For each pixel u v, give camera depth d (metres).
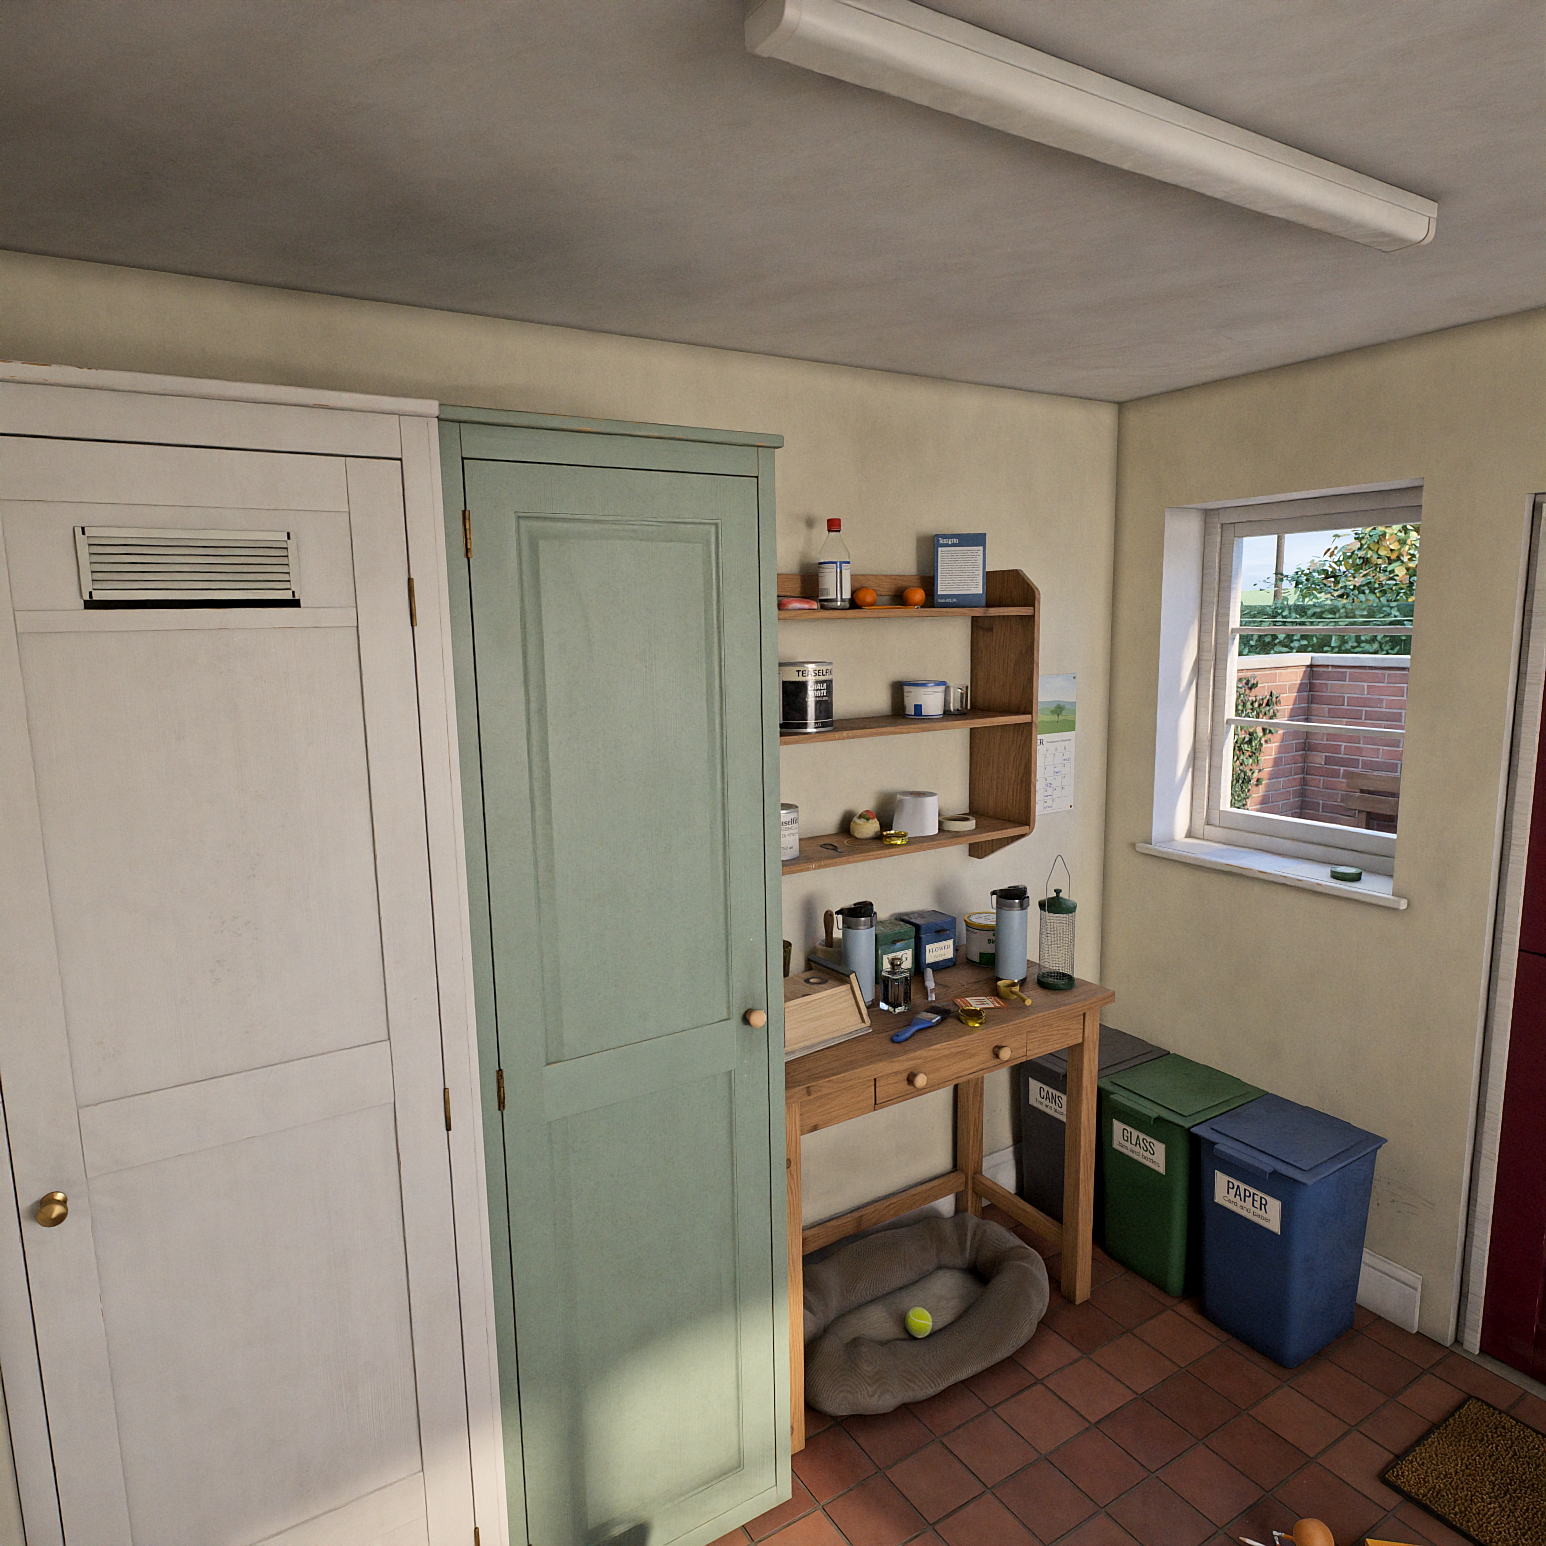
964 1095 2.987
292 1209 1.508
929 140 1.338
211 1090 1.425
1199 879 2.981
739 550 1.785
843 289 1.942
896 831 2.601
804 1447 2.240
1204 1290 2.616
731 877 1.857
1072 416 2.969
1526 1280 2.383
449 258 1.739
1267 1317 2.468
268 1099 1.465
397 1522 1.645
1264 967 2.832
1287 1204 2.383
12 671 1.251
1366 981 2.595
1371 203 1.487
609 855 1.727
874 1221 2.847
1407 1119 2.540
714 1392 1.981
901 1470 2.179
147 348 1.780
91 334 1.736
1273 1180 2.405
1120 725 3.169
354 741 1.475
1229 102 1.252
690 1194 1.896
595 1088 1.762
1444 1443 2.209
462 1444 1.689
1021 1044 2.458
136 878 1.352
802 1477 2.166
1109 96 1.188
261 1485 1.532
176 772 1.362
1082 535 3.049
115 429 1.276
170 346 1.797
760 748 1.857
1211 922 2.961
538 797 1.654
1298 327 2.264
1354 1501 2.084
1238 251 1.776
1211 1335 2.571
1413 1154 2.536
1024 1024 2.406
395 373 1.996
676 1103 1.856
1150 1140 2.700
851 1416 2.332
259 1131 1.464
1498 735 2.291
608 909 1.738
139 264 1.740
